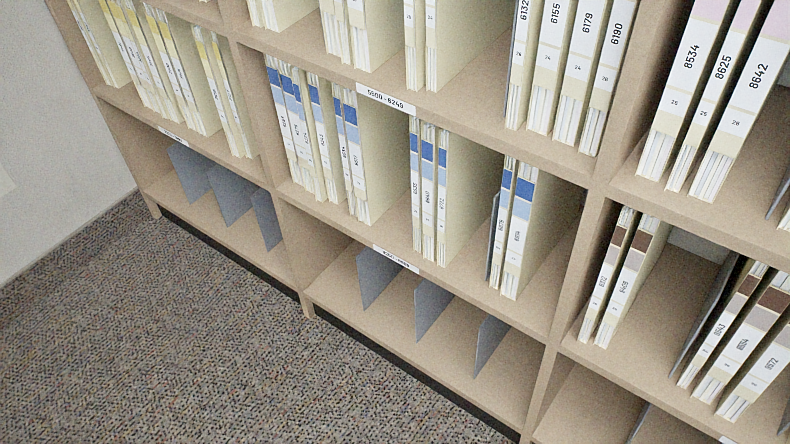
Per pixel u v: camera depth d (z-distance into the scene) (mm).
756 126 730
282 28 924
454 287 1014
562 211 994
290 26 933
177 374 1448
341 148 1009
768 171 679
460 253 1061
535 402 1093
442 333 1352
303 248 1366
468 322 1369
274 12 899
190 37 1157
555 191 895
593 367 915
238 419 1365
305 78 963
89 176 1590
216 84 1123
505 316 975
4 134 1366
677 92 590
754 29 564
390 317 1387
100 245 1699
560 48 643
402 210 1136
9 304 1545
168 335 1522
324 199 1159
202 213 1634
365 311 1401
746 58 640
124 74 1438
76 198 1587
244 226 1596
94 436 1353
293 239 1318
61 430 1366
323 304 1419
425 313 1298
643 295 986
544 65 668
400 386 1401
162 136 1679
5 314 1547
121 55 1411
